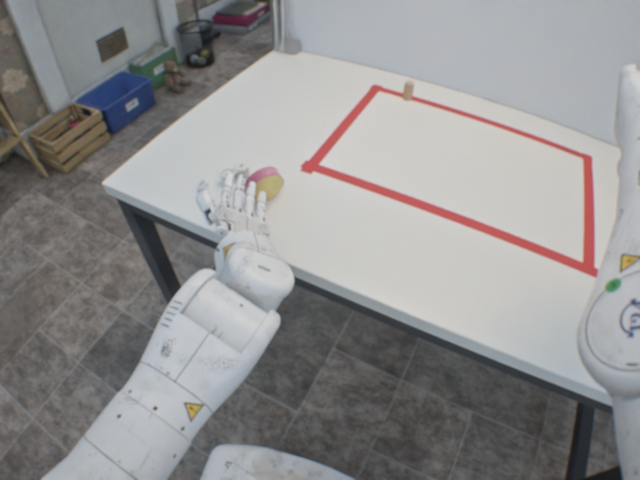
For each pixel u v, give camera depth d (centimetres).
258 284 41.0
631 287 20.8
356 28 102.3
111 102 236.5
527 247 66.6
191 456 112.1
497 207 72.9
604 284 23.1
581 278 62.3
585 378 50.8
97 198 183.5
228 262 43.0
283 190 74.7
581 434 94.8
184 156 81.3
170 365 32.7
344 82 102.3
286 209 71.5
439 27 91.9
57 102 199.4
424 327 58.7
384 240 67.1
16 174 197.1
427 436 117.1
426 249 66.0
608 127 87.1
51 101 195.5
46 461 106.6
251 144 83.9
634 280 20.9
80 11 189.4
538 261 64.6
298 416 121.3
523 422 118.7
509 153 84.1
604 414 118.3
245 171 74.9
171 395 31.5
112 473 26.5
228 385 34.3
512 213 71.9
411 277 62.3
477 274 62.8
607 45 74.4
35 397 120.0
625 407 17.6
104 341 135.7
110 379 126.6
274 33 110.1
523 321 57.2
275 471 81.9
